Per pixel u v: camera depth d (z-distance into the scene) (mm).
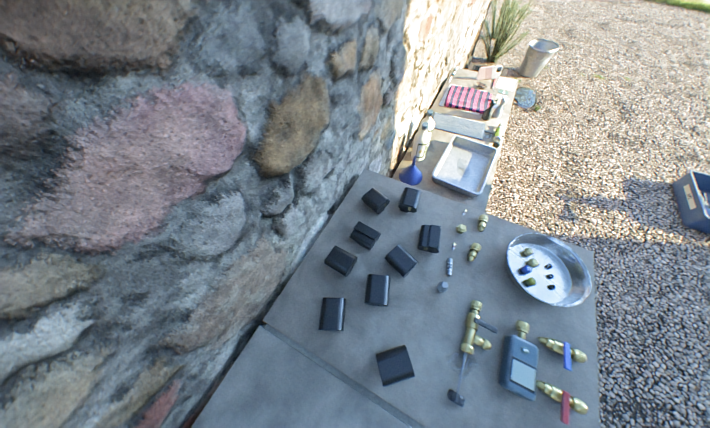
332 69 359
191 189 225
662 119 1893
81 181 154
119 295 208
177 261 243
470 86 1397
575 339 388
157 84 169
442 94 1359
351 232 514
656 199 1477
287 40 258
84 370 199
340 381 368
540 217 1433
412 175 965
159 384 280
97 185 161
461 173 1011
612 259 1260
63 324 173
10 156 127
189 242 242
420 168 1040
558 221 1402
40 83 128
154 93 170
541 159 1708
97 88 147
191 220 236
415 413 343
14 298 145
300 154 354
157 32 157
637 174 1591
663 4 3269
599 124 1885
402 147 1074
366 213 541
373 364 378
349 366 378
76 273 169
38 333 162
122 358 231
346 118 465
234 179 288
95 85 145
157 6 151
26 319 156
